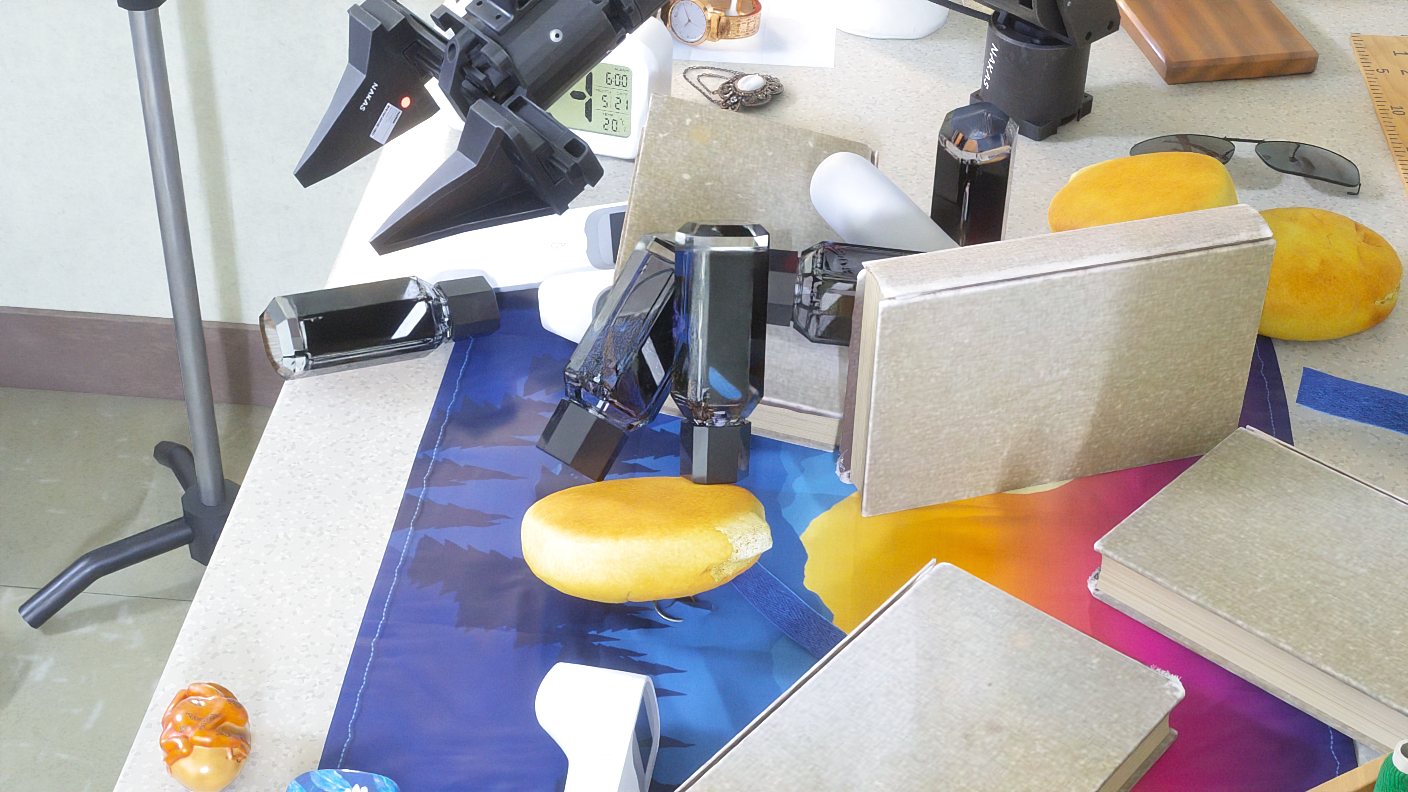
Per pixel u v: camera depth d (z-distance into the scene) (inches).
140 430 89.20
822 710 33.86
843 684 34.31
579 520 36.12
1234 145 49.46
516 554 38.43
